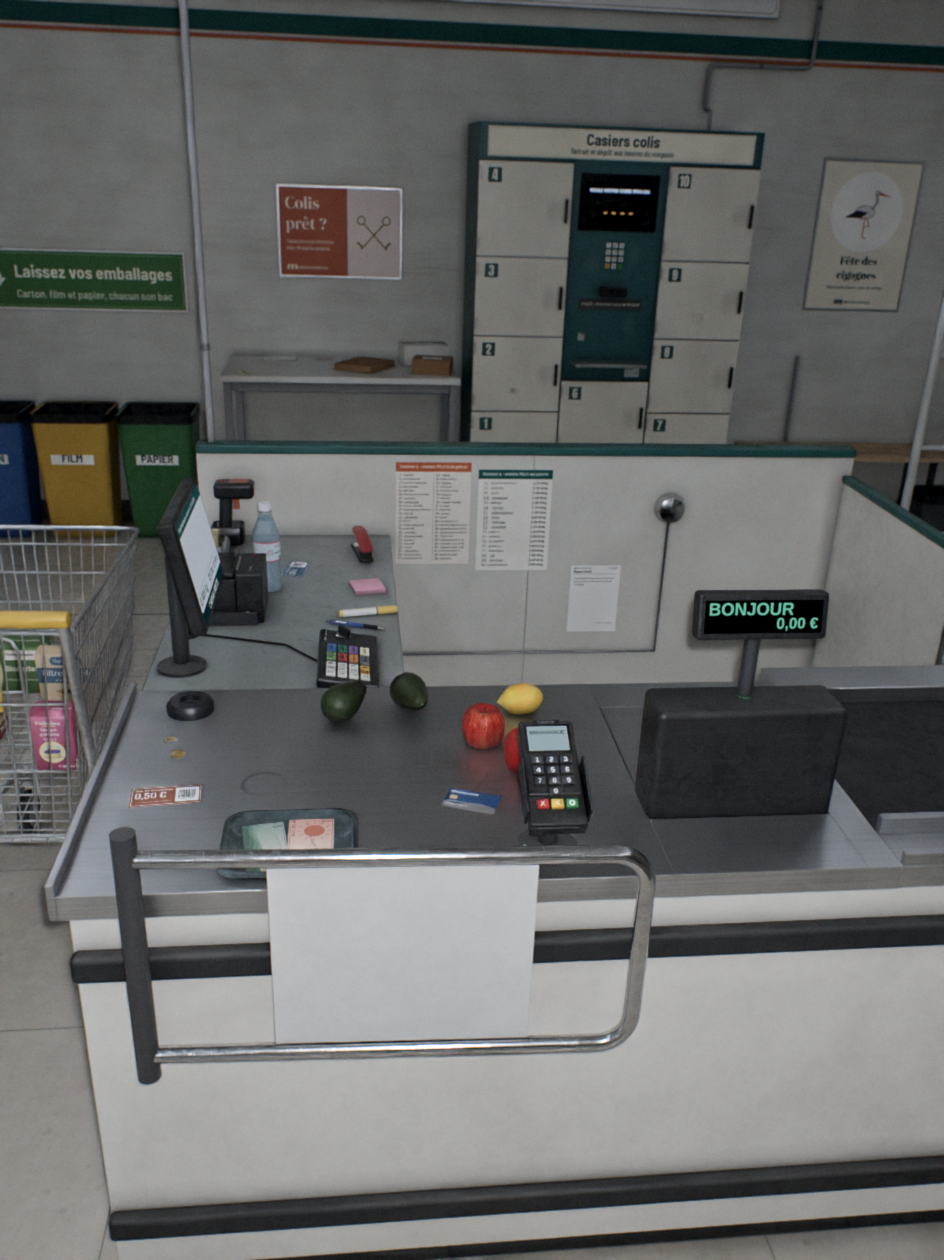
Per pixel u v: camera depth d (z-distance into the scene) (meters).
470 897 1.463
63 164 5.039
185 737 1.884
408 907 1.463
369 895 1.450
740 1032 1.720
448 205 5.285
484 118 5.146
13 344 5.333
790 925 1.619
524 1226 1.849
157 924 1.521
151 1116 1.662
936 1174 1.861
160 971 1.517
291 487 2.979
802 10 5.102
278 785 1.751
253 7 4.865
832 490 3.150
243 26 4.889
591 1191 1.793
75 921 1.505
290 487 2.979
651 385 5.219
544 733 1.607
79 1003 2.481
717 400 5.283
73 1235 1.953
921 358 5.844
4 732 2.540
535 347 5.088
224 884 1.510
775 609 1.604
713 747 1.659
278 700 2.023
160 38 4.876
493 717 1.859
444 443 3.000
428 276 5.408
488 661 3.256
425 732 1.929
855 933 1.623
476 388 5.137
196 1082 1.645
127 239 5.196
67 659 1.971
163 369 5.455
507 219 4.847
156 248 5.225
